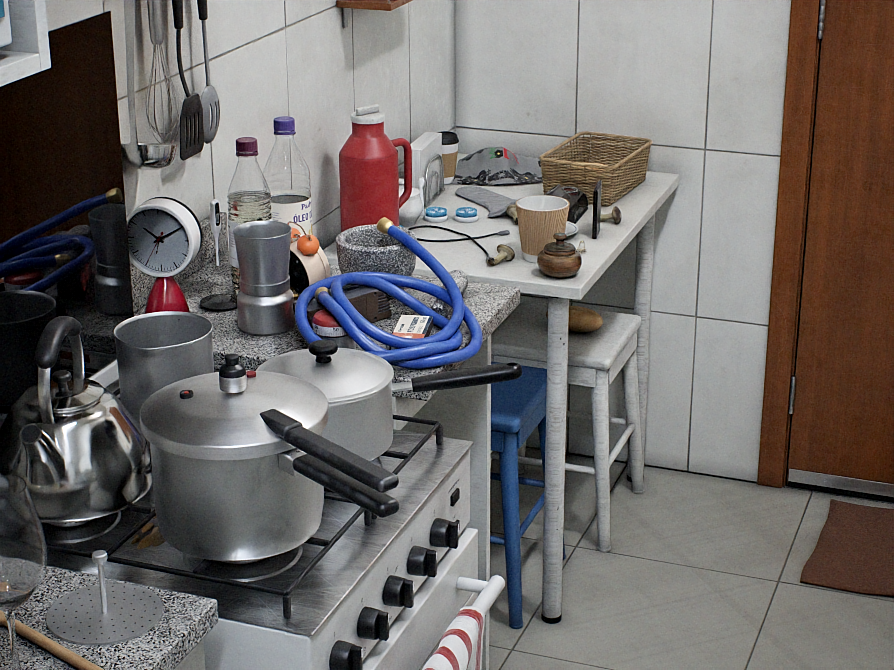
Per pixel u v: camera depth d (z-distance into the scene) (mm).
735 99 3710
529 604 3500
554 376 3227
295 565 1991
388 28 3510
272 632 1868
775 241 3779
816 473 3951
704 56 3701
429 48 3747
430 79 3778
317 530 2072
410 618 2133
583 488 3994
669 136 3793
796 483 3979
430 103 3797
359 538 2053
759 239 3803
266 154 3041
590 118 3845
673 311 3939
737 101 3710
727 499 3937
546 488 3324
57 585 1841
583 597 3525
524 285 3137
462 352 2433
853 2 3548
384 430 2177
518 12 3817
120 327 2281
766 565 3647
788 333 3844
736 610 3474
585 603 3502
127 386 2247
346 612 1949
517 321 3771
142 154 2527
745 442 3990
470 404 2817
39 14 1622
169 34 2659
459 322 2494
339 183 3370
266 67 2996
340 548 2030
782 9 3605
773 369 3888
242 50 2901
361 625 1982
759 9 3623
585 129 3858
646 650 3334
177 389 1960
